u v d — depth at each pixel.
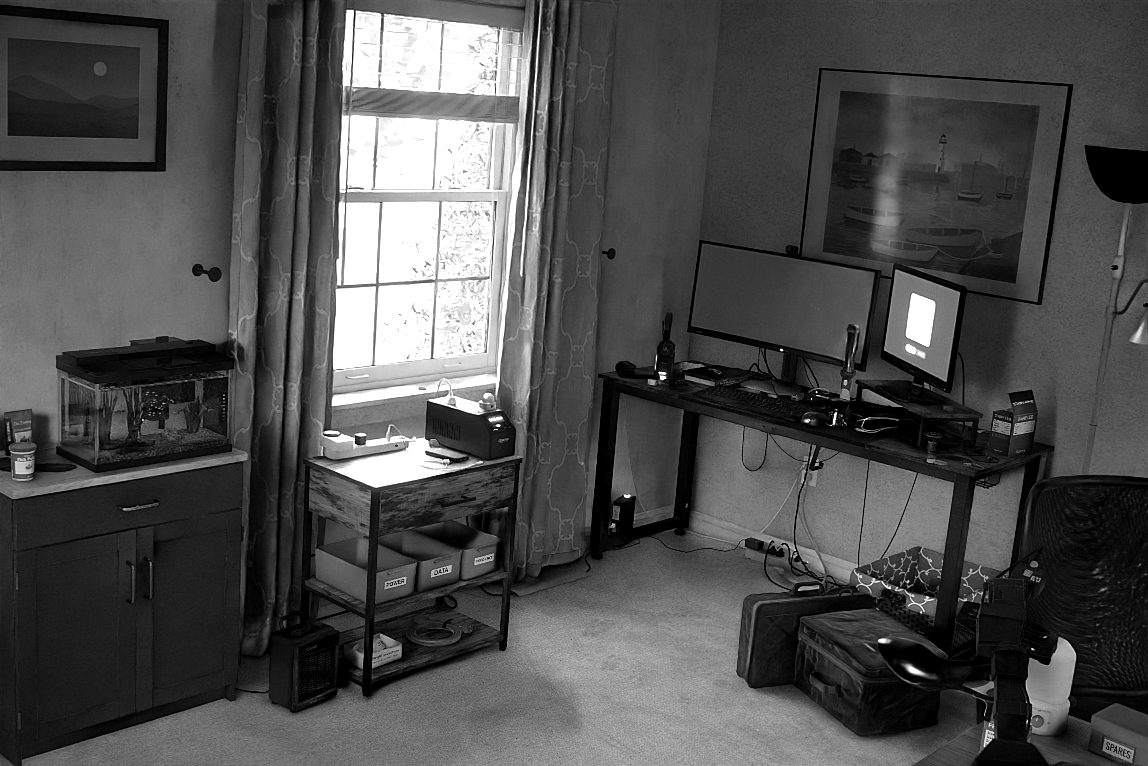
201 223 4.029
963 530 4.391
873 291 4.956
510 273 4.859
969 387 5.024
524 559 5.126
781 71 5.431
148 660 3.755
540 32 4.653
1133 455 4.635
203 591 3.854
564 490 5.307
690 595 5.184
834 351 5.091
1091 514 3.155
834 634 4.237
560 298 4.984
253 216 3.974
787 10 5.382
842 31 5.226
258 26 3.858
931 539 5.194
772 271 5.278
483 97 4.757
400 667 4.219
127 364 3.618
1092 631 3.160
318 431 4.289
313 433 4.297
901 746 4.073
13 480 3.441
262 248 4.117
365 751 3.790
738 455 5.772
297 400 4.207
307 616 4.308
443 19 4.538
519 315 4.934
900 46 5.068
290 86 3.988
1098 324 4.671
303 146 4.060
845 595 4.471
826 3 5.260
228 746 3.752
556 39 4.752
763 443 5.679
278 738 3.822
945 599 4.446
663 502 5.984
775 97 5.463
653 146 5.457
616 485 5.718
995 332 4.932
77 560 3.542
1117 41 4.525
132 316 3.924
